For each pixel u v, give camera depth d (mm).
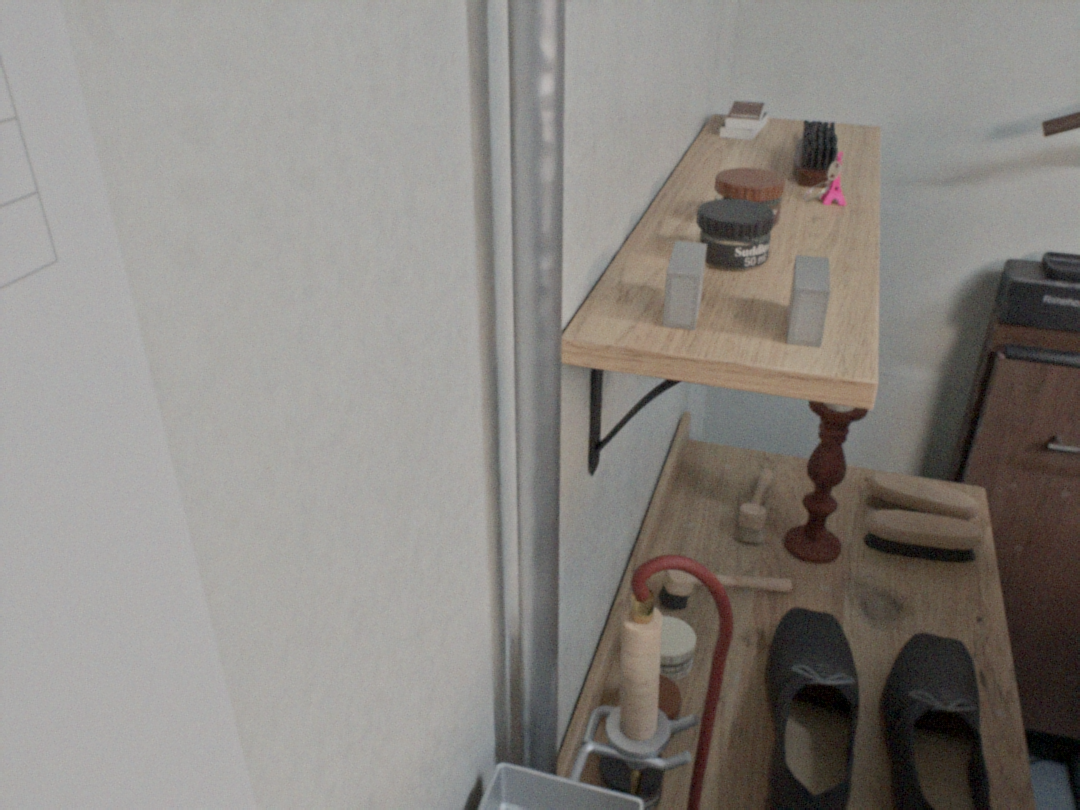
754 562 1233
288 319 322
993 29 1369
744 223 749
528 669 629
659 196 943
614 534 1038
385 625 447
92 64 222
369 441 399
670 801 918
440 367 464
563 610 837
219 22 263
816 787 896
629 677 644
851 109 1479
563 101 446
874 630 1126
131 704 265
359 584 411
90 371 230
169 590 273
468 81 442
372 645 436
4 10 191
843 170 1030
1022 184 1460
